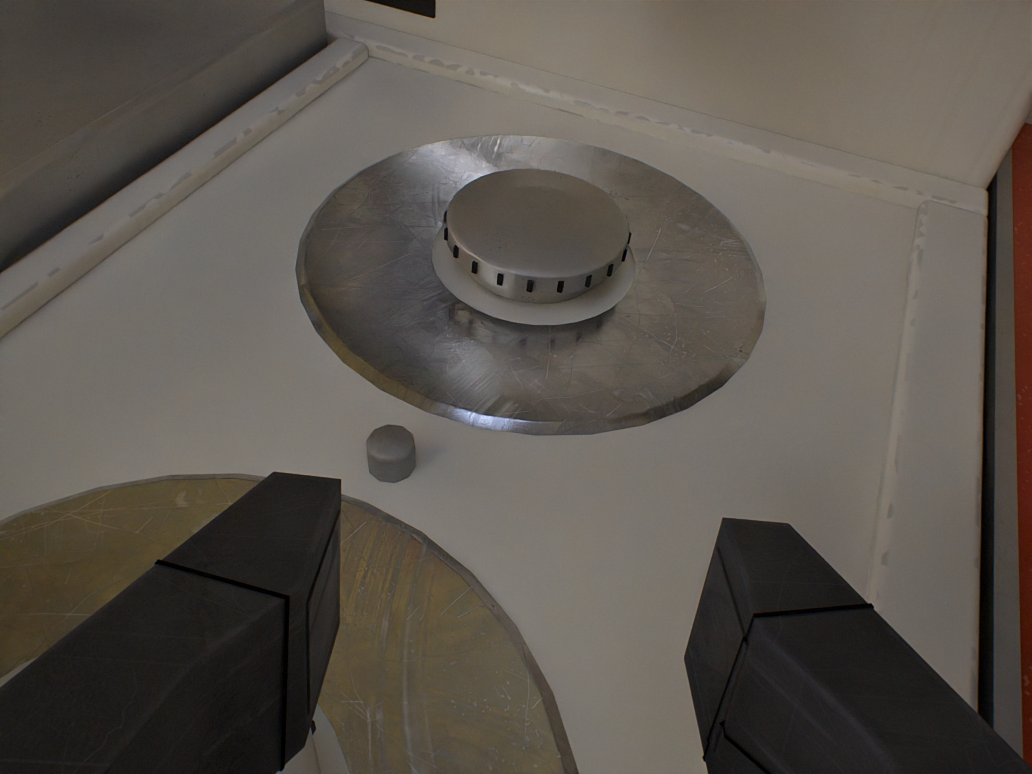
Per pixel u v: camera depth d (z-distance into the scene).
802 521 0.268
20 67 0.380
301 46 0.446
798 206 0.397
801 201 0.401
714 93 0.430
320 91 0.434
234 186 0.373
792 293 0.350
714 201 0.395
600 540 0.257
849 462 0.287
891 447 0.284
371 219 0.362
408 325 0.317
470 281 0.339
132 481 0.258
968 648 0.231
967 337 0.325
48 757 0.067
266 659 0.086
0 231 0.310
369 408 0.287
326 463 0.269
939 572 0.248
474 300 0.331
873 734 0.078
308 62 0.442
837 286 0.356
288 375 0.295
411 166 0.392
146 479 0.259
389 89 0.447
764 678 0.089
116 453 0.266
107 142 0.343
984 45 0.368
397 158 0.395
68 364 0.291
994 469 0.282
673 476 0.277
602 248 0.326
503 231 0.326
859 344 0.331
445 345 0.311
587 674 0.227
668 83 0.437
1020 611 0.245
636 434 0.288
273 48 0.424
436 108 0.436
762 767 0.092
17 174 0.313
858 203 0.403
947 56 0.377
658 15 0.416
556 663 0.228
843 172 0.406
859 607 0.093
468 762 0.207
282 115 0.409
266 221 0.357
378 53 0.467
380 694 0.217
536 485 0.270
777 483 0.278
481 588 0.241
